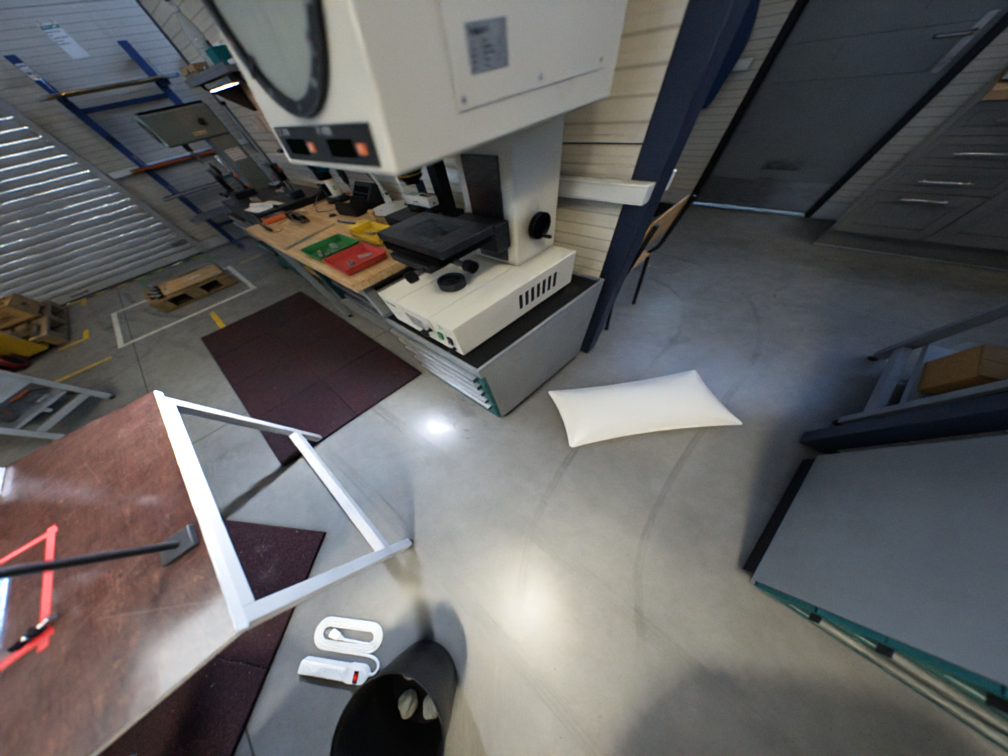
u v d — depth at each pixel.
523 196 0.652
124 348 2.358
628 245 0.884
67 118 2.479
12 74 2.216
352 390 1.641
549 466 1.207
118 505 0.588
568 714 0.762
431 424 1.431
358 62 0.276
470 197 0.712
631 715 0.746
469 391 1.098
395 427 1.451
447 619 0.927
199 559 0.494
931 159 1.383
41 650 0.439
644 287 1.903
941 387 0.965
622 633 0.848
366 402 1.566
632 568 0.945
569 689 0.791
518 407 1.423
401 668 0.723
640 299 1.828
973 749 0.646
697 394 1.194
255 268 3.068
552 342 1.058
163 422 0.730
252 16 0.326
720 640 0.811
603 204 0.827
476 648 0.872
